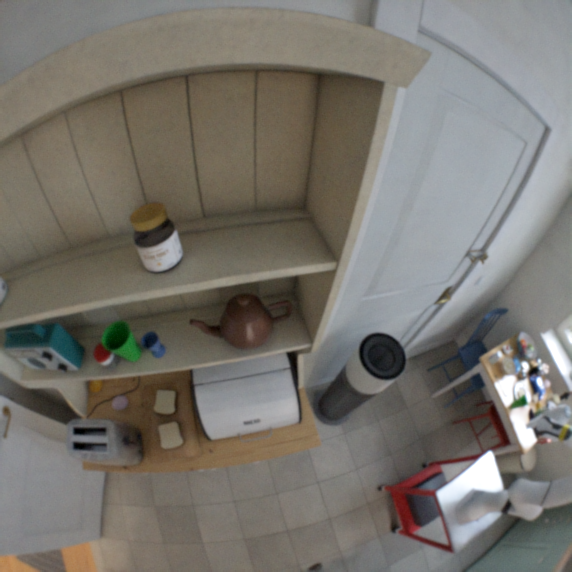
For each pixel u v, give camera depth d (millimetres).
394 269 842
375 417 1652
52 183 271
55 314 295
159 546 884
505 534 758
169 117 284
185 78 242
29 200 265
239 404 734
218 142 345
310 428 833
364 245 697
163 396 828
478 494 642
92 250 373
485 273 1137
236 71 256
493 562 527
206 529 1046
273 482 1324
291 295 715
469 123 407
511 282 1414
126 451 589
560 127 349
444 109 379
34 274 334
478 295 1391
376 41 122
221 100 288
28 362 412
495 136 437
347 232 342
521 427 864
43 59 53
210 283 355
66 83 88
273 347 604
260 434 808
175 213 427
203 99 279
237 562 903
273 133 357
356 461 1433
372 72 161
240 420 735
